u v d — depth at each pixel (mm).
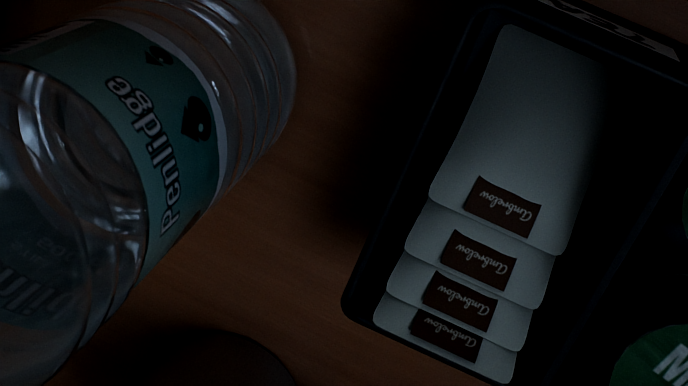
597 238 260
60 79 175
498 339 254
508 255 257
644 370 233
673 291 253
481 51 269
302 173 302
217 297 328
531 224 255
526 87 259
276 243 314
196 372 304
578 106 258
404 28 276
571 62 261
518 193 256
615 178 271
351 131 292
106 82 185
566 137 257
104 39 201
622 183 259
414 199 291
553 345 255
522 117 257
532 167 256
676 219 274
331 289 315
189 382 298
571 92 259
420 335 250
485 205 256
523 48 262
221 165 223
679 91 242
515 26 264
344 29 280
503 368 252
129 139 179
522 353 267
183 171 198
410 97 283
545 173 256
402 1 273
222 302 328
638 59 211
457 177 258
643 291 255
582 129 257
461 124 269
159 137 190
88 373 355
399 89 283
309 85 290
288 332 326
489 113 259
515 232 255
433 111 227
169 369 309
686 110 227
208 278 325
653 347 230
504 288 255
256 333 329
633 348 231
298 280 317
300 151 299
